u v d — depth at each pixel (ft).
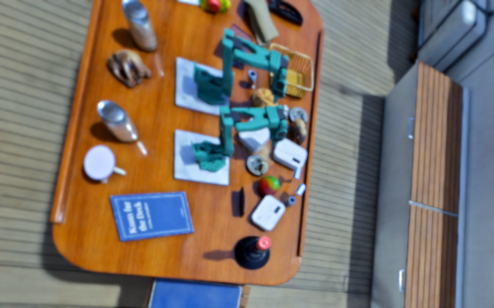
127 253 2.560
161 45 2.783
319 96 6.311
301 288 5.850
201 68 2.687
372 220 6.835
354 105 6.764
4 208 3.837
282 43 3.409
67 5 4.277
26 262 3.911
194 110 2.885
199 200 2.872
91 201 2.457
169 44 2.818
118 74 2.557
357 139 6.752
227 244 2.979
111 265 2.500
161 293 3.290
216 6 2.945
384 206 6.581
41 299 3.960
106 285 4.315
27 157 3.974
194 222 2.839
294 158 3.291
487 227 5.812
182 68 2.814
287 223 3.314
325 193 6.250
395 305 5.702
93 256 2.443
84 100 2.472
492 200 5.777
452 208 6.170
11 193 3.877
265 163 3.158
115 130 2.359
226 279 2.955
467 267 6.169
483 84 6.357
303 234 3.330
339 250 6.343
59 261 4.076
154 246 2.663
